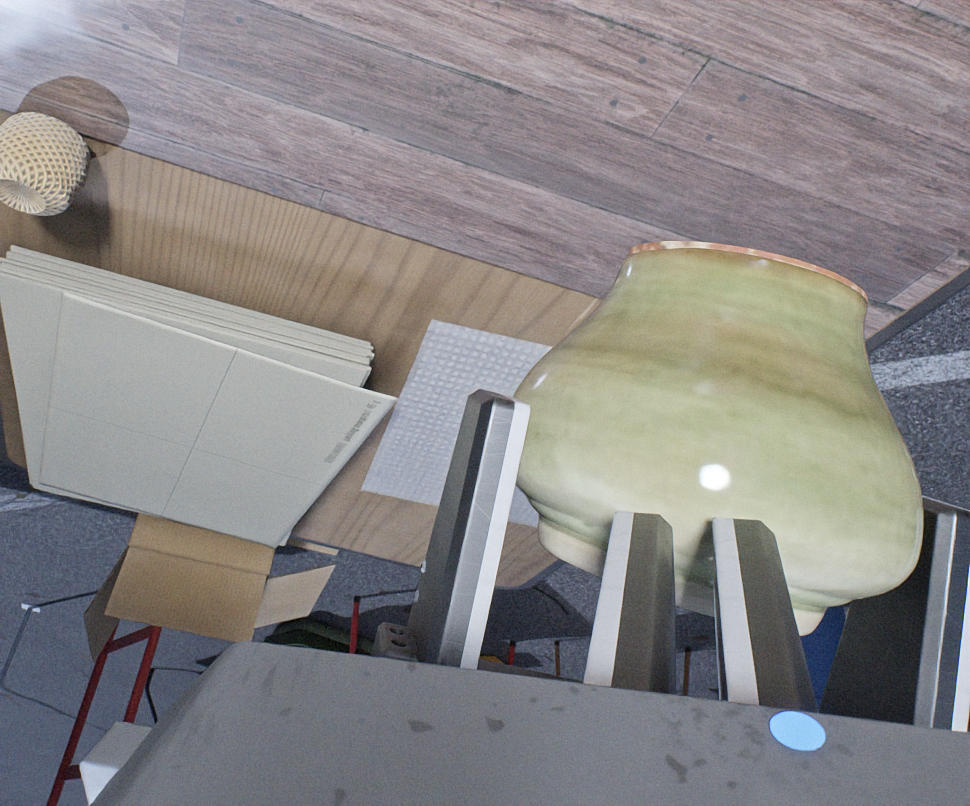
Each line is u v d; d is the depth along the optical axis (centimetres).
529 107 53.2
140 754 8.1
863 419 14.5
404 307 71.5
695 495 13.6
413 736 7.2
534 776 6.7
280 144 58.4
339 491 101.5
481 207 60.6
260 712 7.7
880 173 53.6
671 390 14.5
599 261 63.4
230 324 73.0
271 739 7.4
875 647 16.9
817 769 6.5
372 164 58.7
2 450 104.9
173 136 59.1
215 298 74.0
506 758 6.9
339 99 54.6
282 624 392.8
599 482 14.5
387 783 6.8
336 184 60.7
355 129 56.4
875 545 13.7
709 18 46.8
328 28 50.5
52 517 324.2
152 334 73.6
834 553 13.5
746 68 49.0
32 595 409.1
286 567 333.8
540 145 55.4
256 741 7.4
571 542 16.0
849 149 52.5
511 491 15.2
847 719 6.9
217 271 70.9
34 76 56.4
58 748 791.1
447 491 16.8
